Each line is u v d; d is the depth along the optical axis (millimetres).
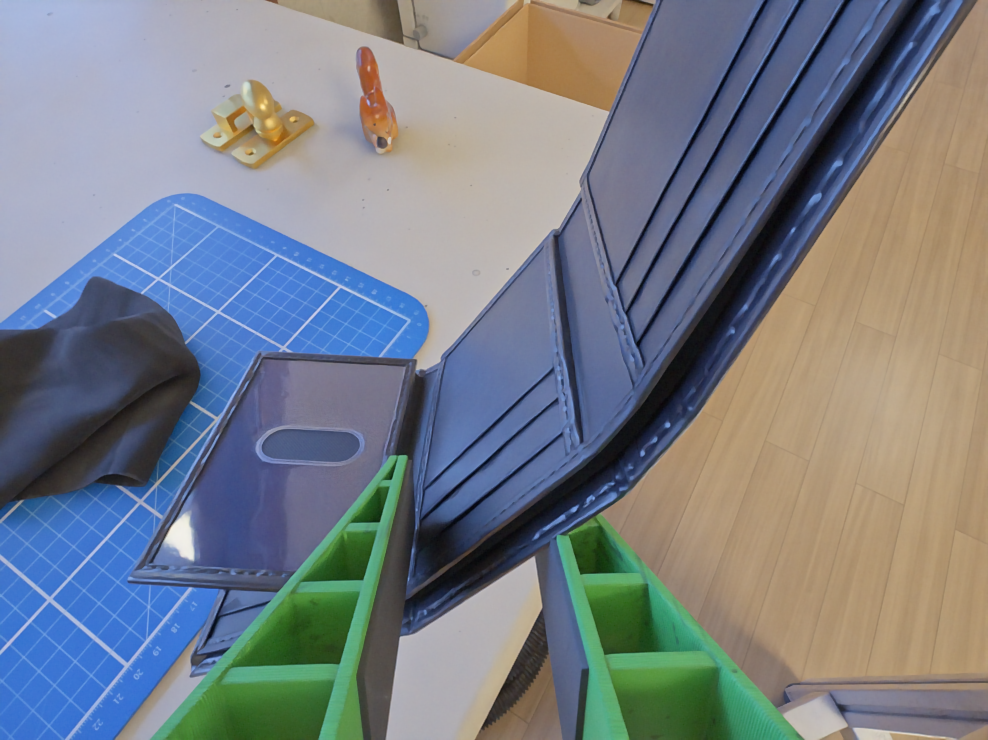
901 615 787
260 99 352
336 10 1074
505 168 369
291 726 67
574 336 112
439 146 383
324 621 81
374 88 337
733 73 73
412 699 214
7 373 281
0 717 212
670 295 77
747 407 960
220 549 126
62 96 423
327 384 170
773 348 1021
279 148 383
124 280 324
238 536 129
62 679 219
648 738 71
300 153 382
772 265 62
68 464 263
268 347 297
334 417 160
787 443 925
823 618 787
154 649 223
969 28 1544
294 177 370
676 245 78
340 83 423
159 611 231
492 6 941
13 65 447
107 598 234
